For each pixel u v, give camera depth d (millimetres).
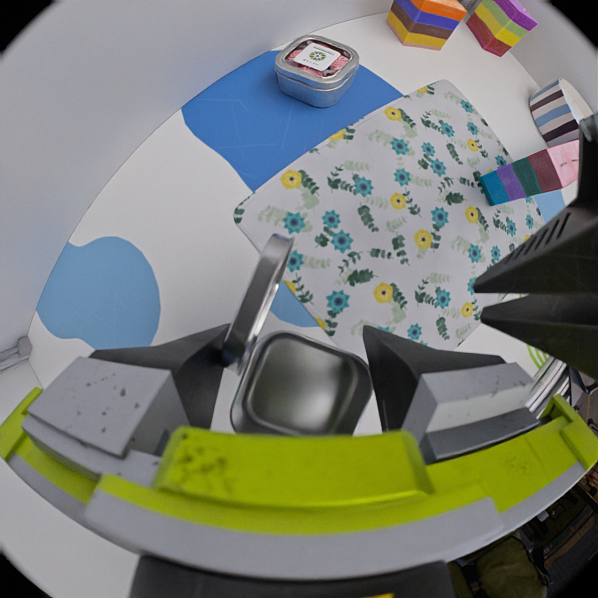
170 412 54
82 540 151
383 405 83
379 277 258
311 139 237
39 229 184
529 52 140
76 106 111
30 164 111
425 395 54
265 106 230
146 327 270
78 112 119
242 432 114
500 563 332
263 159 241
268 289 89
